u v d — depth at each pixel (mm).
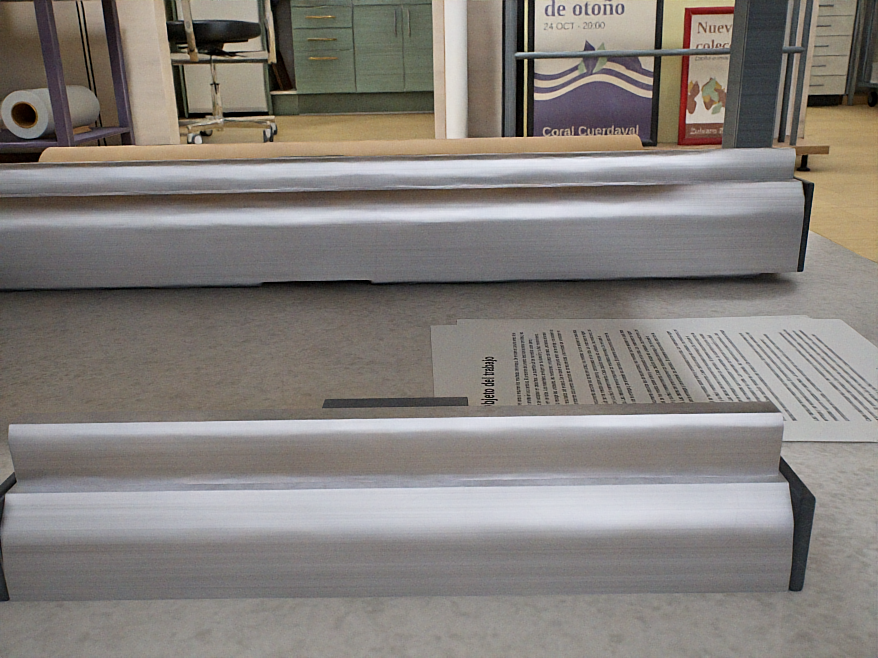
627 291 720
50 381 548
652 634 301
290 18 6085
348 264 724
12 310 704
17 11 3092
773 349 573
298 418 324
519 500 320
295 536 319
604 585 322
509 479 327
